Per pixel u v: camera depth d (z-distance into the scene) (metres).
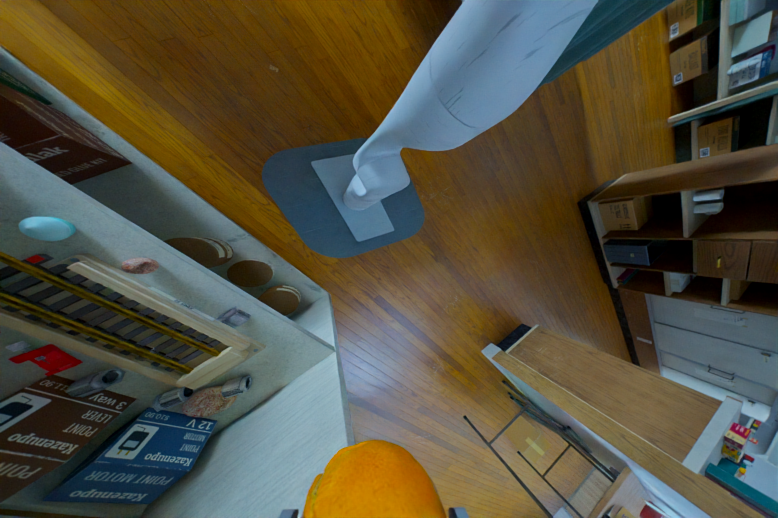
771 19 1.318
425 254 1.126
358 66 0.816
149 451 0.277
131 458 0.261
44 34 0.531
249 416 0.365
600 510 0.862
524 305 1.572
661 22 1.488
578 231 1.641
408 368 1.253
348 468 0.089
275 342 0.372
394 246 1.044
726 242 1.101
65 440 0.235
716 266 1.214
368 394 1.178
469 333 1.399
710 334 1.666
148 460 0.269
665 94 1.707
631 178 1.451
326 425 0.271
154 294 0.285
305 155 0.562
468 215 1.183
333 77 0.792
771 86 1.392
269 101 0.733
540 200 1.392
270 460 0.264
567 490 2.858
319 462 0.231
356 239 0.657
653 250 1.585
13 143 0.385
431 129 0.183
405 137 0.214
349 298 1.009
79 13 0.545
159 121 0.641
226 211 0.752
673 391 0.907
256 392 0.378
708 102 1.866
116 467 0.251
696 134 1.824
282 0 0.691
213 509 0.240
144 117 0.627
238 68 0.684
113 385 0.297
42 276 0.232
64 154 0.443
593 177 1.566
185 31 0.623
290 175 0.559
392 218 0.699
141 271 0.264
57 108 0.494
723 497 0.629
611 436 0.842
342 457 0.098
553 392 1.067
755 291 1.361
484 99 0.142
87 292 0.252
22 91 0.443
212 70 0.662
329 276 0.948
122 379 0.300
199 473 0.301
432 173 1.039
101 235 0.261
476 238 1.243
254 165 0.755
